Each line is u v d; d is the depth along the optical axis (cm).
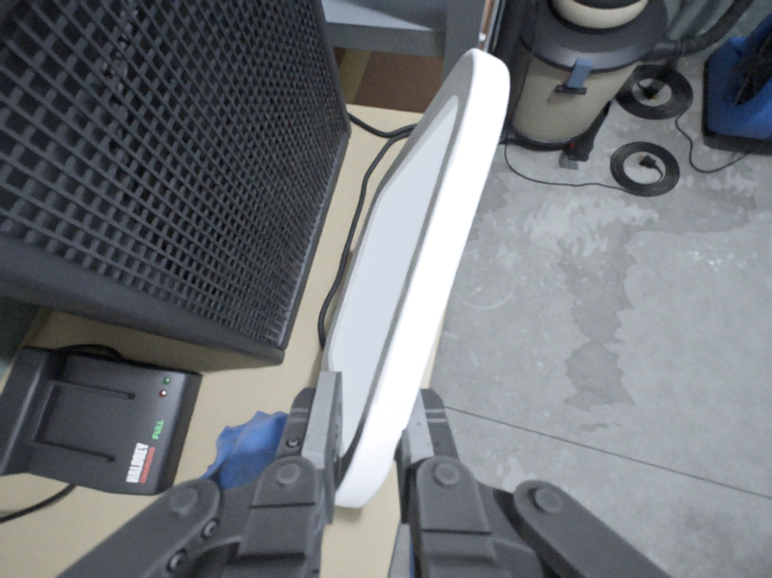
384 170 44.7
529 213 137.3
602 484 108.2
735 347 115.3
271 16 27.1
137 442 33.9
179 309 20.9
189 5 19.6
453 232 8.9
